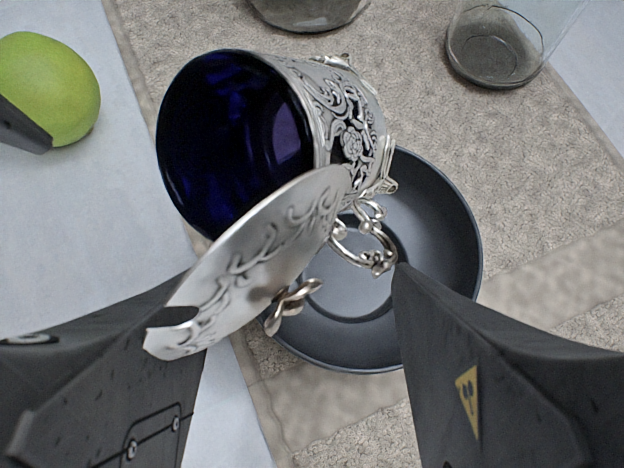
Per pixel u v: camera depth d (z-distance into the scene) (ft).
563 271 1.029
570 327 0.986
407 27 1.257
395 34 1.247
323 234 0.343
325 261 0.994
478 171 1.110
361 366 0.834
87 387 0.214
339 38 1.235
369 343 0.886
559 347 0.231
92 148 1.106
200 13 1.246
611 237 1.063
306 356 0.764
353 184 0.497
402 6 1.283
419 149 1.124
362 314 0.957
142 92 1.150
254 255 0.272
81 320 0.270
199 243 1.018
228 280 0.270
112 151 1.105
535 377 0.206
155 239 1.032
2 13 1.237
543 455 0.195
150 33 1.216
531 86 1.204
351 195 0.506
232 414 0.912
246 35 1.226
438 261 0.943
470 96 1.185
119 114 1.142
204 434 0.897
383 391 0.925
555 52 1.265
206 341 0.321
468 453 0.278
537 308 0.997
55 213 1.044
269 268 0.291
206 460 0.882
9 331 0.950
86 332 0.247
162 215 1.053
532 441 0.203
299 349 0.841
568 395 0.182
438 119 1.157
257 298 0.308
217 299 0.275
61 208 1.049
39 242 1.019
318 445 0.886
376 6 1.279
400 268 0.440
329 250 1.003
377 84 1.187
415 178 0.951
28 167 1.082
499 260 1.032
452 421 0.304
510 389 0.222
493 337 0.252
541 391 0.198
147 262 1.013
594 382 0.166
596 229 1.068
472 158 1.121
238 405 0.918
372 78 1.193
